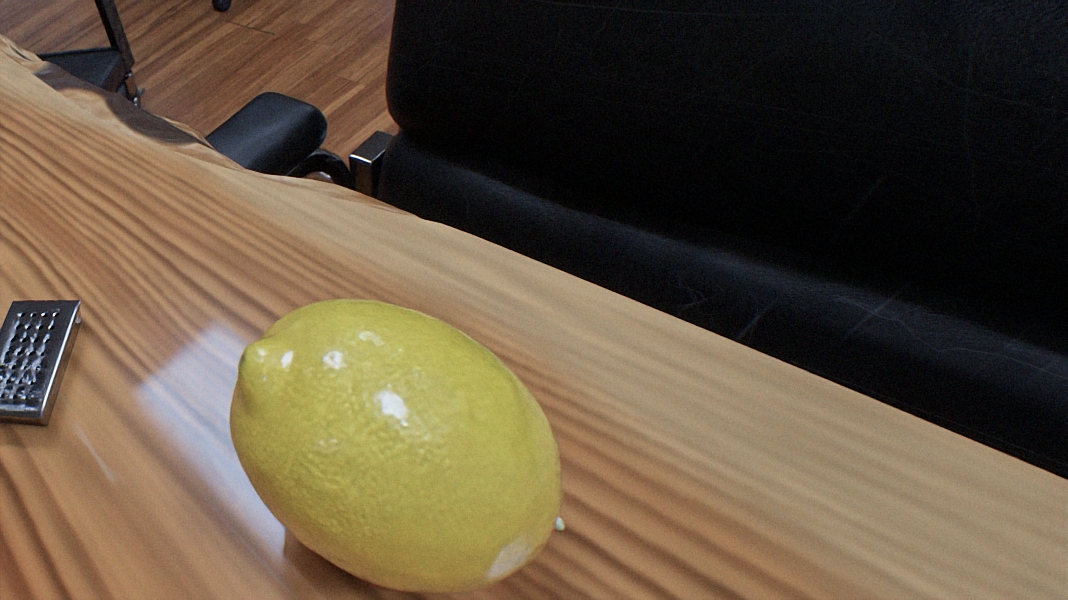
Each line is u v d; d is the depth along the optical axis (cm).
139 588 17.9
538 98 30.9
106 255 28.0
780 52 23.3
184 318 24.1
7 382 24.7
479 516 12.1
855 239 24.2
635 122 27.9
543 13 29.2
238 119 44.6
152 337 24.0
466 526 12.1
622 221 30.8
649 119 27.4
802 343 25.9
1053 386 21.6
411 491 12.0
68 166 34.0
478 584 13.0
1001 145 20.1
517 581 15.1
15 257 30.1
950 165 21.2
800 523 14.1
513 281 20.5
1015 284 21.5
